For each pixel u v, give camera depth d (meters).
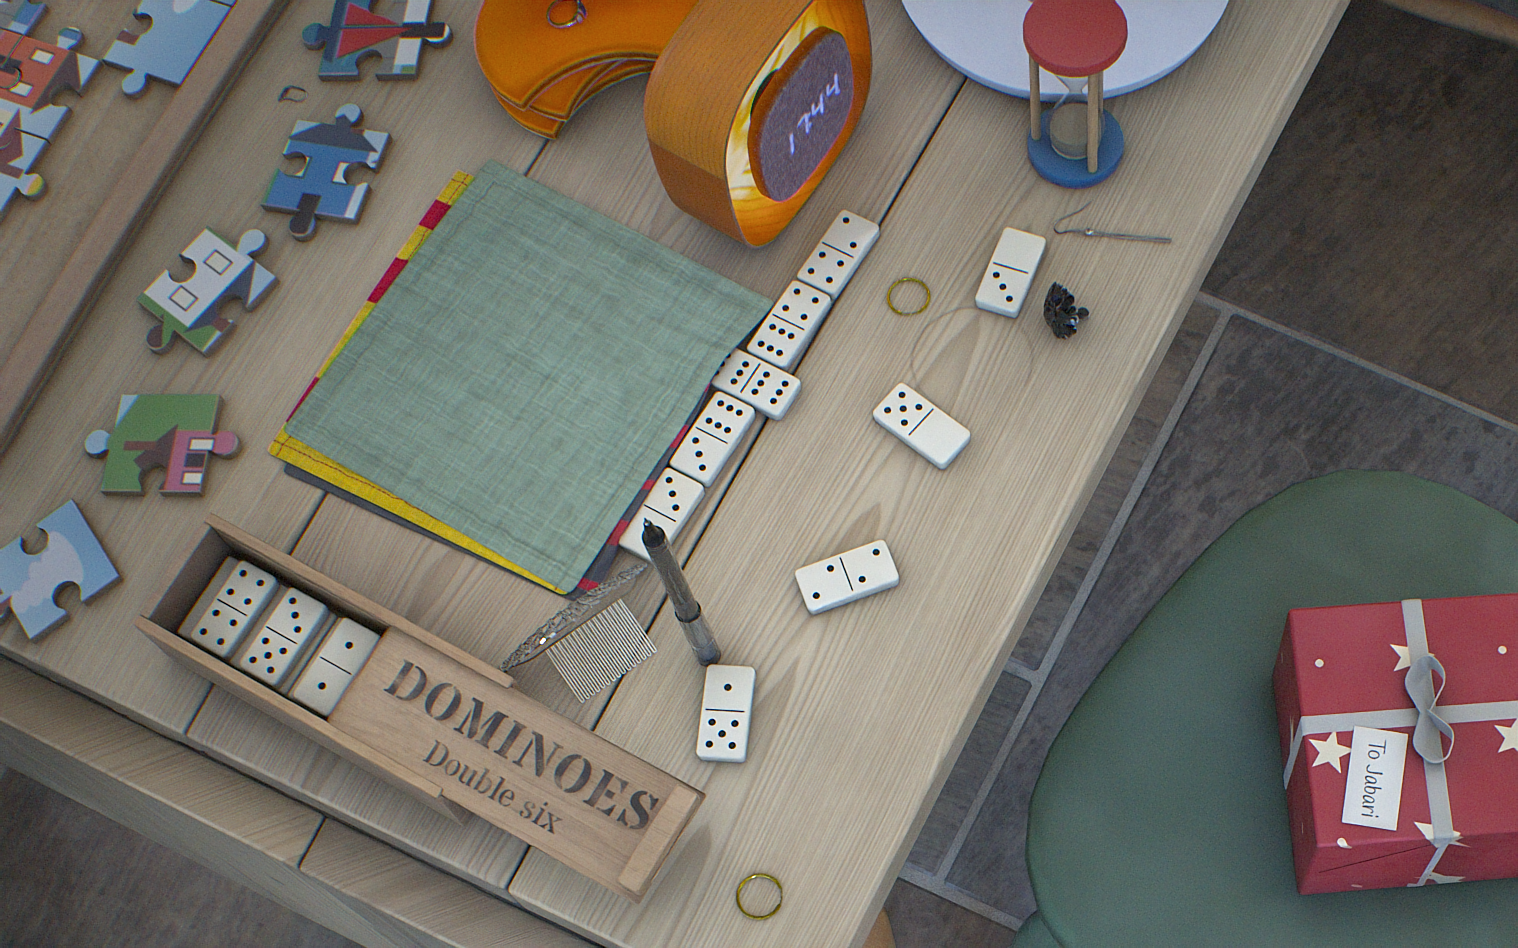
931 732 1.000
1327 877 1.260
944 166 1.075
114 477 1.028
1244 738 1.325
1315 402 1.876
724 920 0.978
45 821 1.786
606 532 1.019
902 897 1.767
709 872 0.984
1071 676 1.813
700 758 0.993
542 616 1.015
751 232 1.050
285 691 0.984
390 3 1.104
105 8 1.101
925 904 1.765
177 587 0.977
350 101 1.089
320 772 0.996
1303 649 1.221
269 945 1.758
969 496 1.029
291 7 1.105
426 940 1.056
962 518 1.026
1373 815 1.195
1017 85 1.068
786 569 1.020
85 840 1.781
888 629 1.012
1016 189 1.071
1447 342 1.891
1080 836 1.306
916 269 1.060
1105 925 1.292
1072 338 1.050
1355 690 1.214
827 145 1.042
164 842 1.319
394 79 1.091
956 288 1.057
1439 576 1.351
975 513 1.027
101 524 1.029
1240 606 1.344
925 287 1.055
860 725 1.001
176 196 1.076
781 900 0.979
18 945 1.759
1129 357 1.047
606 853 0.945
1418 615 1.225
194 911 1.766
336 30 1.093
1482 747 1.206
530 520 1.023
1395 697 1.213
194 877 1.773
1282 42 1.094
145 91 1.085
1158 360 1.069
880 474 1.032
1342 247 1.915
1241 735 1.326
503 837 0.988
